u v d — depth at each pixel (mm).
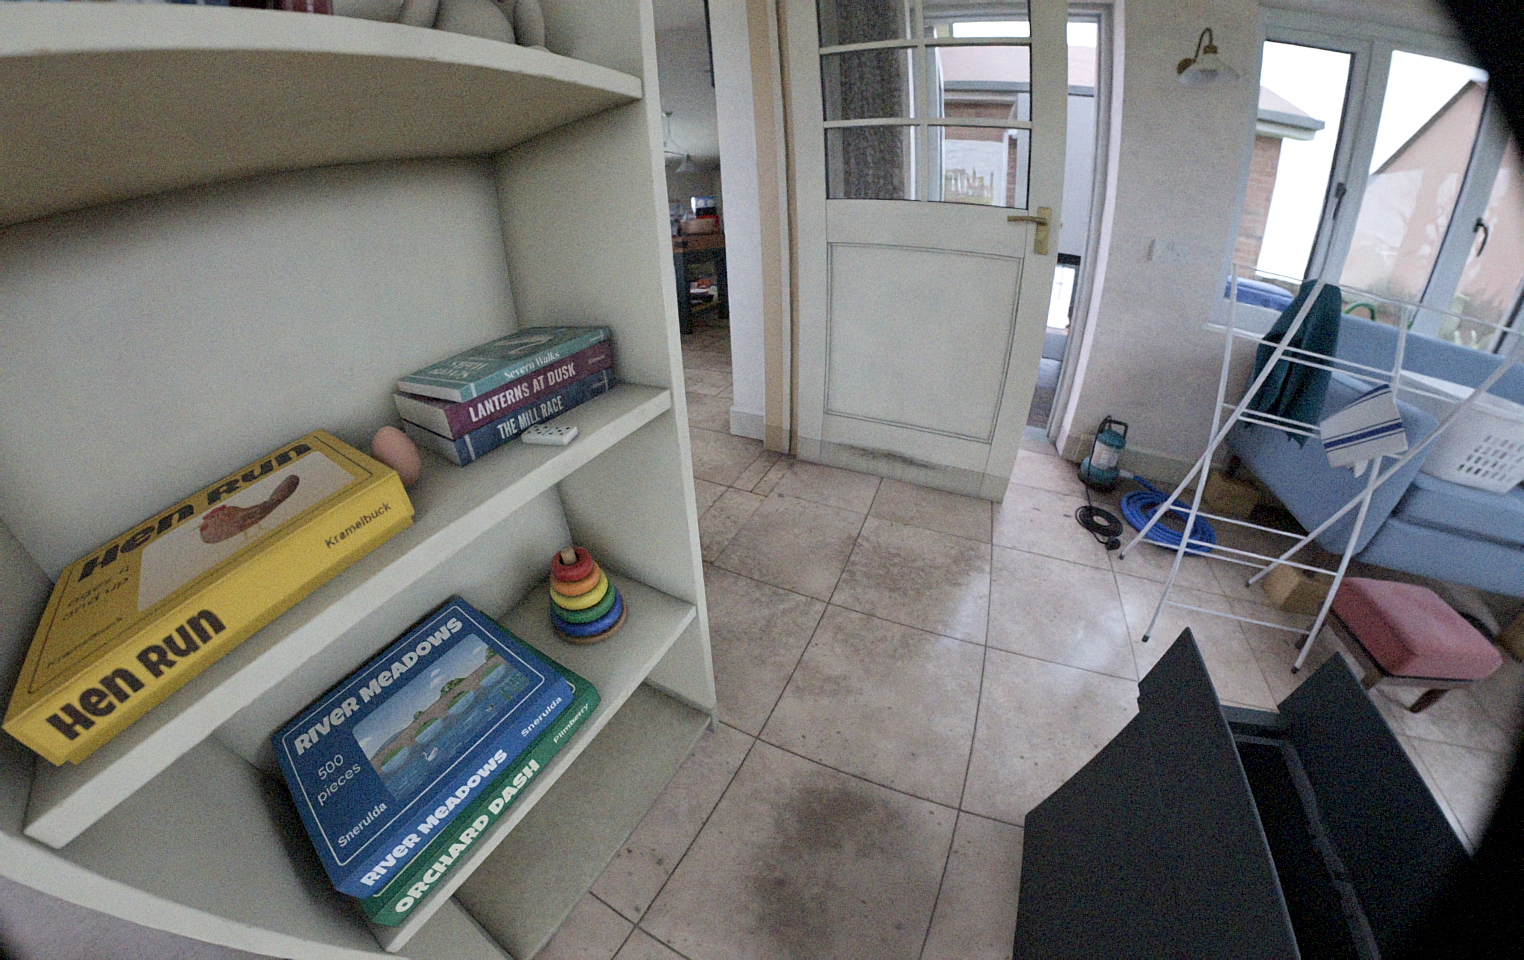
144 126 105
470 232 456
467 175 427
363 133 247
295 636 180
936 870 527
